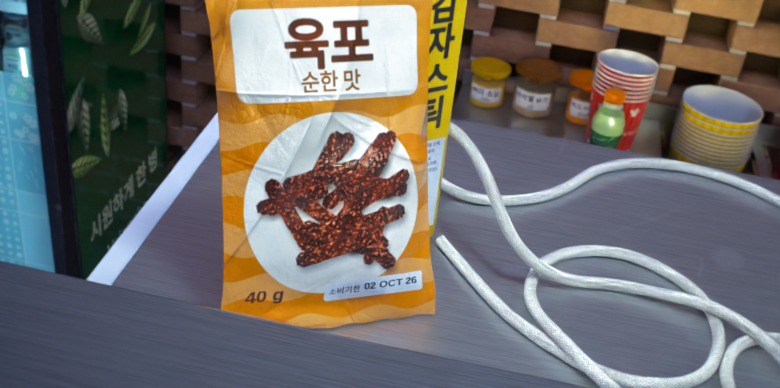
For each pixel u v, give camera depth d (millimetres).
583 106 2172
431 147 488
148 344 293
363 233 434
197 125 2554
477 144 617
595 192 582
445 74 468
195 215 518
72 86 1954
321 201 423
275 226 422
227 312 310
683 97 2105
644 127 2233
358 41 415
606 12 2177
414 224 444
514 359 447
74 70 1949
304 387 285
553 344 450
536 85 2212
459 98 2256
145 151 2424
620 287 496
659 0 2207
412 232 445
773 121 2231
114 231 2324
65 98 1935
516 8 2213
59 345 289
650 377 446
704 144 2071
